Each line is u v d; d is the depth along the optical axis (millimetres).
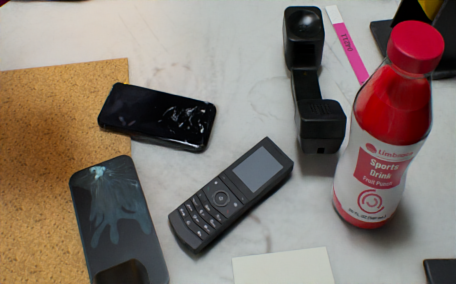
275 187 574
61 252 518
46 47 706
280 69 687
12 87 653
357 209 519
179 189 571
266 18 750
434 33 411
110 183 557
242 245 531
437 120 636
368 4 772
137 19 745
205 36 725
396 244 534
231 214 530
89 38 718
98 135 609
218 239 534
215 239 534
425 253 528
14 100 640
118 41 716
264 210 556
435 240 537
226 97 655
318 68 667
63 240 526
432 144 614
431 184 579
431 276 502
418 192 573
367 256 525
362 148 468
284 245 531
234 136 617
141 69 683
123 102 629
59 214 544
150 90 644
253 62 694
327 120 538
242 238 535
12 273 504
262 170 566
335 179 540
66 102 639
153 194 566
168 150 603
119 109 621
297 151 605
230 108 644
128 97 634
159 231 539
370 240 536
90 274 496
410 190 574
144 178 579
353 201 515
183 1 771
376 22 728
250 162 572
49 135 608
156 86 665
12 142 601
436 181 582
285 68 688
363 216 522
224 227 529
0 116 624
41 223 537
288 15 663
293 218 550
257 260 519
